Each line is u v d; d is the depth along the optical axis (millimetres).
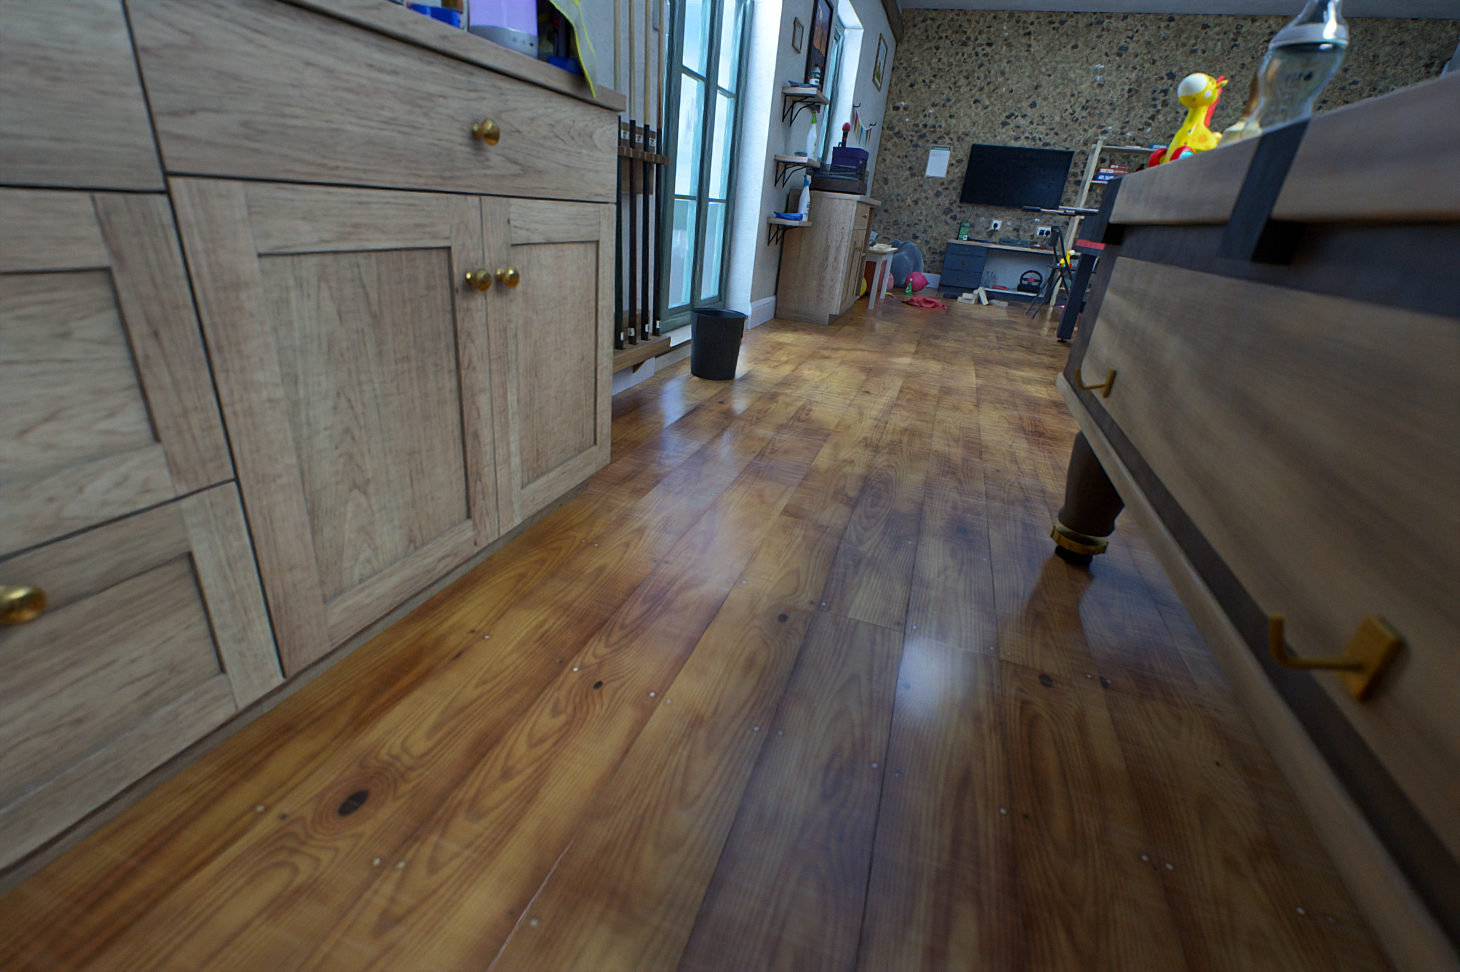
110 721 653
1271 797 920
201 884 671
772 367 3077
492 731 893
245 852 706
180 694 715
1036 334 4945
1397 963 345
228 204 644
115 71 539
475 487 1116
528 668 1016
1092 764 945
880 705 1016
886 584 1353
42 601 546
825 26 4097
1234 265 768
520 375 1181
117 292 576
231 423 695
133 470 616
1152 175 1078
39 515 556
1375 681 405
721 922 687
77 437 576
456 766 835
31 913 631
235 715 842
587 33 1092
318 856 710
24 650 573
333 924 649
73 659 610
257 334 700
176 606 690
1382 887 365
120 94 546
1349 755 423
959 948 686
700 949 660
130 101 553
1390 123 475
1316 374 545
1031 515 1758
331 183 764
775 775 871
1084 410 1276
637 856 746
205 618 723
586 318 1357
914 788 873
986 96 6911
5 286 511
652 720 941
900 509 1711
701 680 1029
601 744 891
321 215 740
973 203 7181
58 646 597
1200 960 699
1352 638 427
